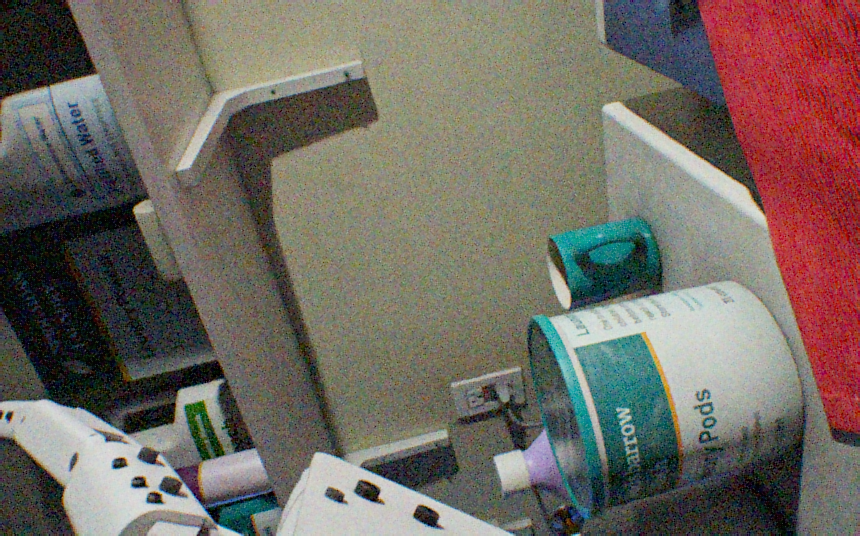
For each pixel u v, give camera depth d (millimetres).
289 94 813
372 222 933
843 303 404
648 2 561
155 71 601
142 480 124
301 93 838
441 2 813
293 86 810
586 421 461
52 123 615
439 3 814
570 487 558
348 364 1036
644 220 695
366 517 141
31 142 620
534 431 1156
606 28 664
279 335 869
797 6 376
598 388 470
